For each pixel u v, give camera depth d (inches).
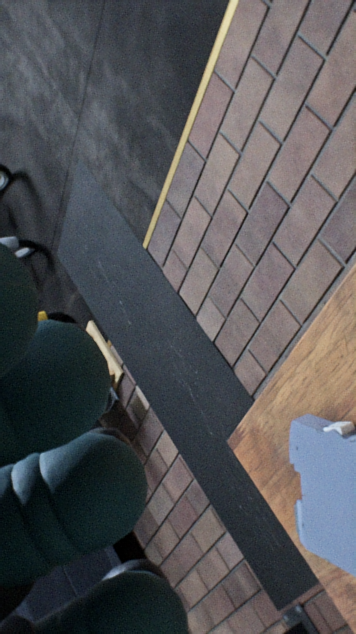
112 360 110.20
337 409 17.42
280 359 75.65
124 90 88.24
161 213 88.19
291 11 61.55
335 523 17.59
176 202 84.67
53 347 2.34
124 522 2.81
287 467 19.82
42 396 2.29
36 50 106.71
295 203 67.23
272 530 84.64
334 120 60.55
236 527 91.71
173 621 2.87
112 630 2.78
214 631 105.41
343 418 17.32
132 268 97.93
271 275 73.00
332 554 18.01
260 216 72.11
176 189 83.96
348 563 17.55
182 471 101.07
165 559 114.37
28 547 2.72
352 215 61.54
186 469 100.06
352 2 55.98
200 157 78.28
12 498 2.76
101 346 112.42
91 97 95.91
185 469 100.14
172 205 85.58
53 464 2.80
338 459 16.87
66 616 2.90
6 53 116.65
